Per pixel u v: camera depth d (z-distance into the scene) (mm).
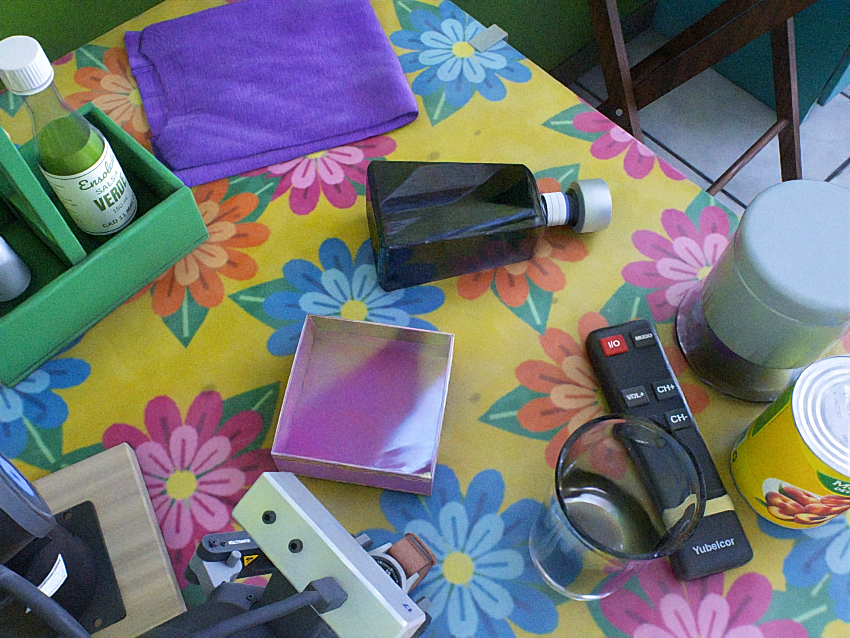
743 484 518
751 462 502
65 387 562
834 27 1468
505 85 700
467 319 588
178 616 342
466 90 697
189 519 517
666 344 579
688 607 492
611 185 648
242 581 499
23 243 611
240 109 674
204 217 632
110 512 501
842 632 485
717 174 1602
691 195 643
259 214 633
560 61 1629
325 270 608
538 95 695
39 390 560
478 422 550
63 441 542
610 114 1215
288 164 658
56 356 573
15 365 547
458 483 529
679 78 1072
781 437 460
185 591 496
